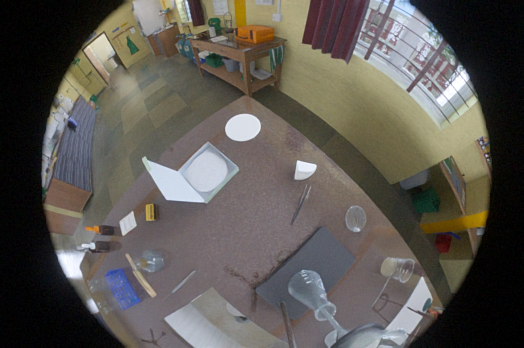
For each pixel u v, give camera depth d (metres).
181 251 0.321
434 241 1.024
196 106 1.702
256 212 0.370
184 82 1.959
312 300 0.262
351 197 0.388
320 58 1.029
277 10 0.791
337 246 0.316
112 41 1.491
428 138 0.673
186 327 0.267
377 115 1.016
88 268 0.212
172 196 0.239
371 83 0.848
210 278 0.299
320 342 0.211
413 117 0.710
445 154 0.568
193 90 1.848
